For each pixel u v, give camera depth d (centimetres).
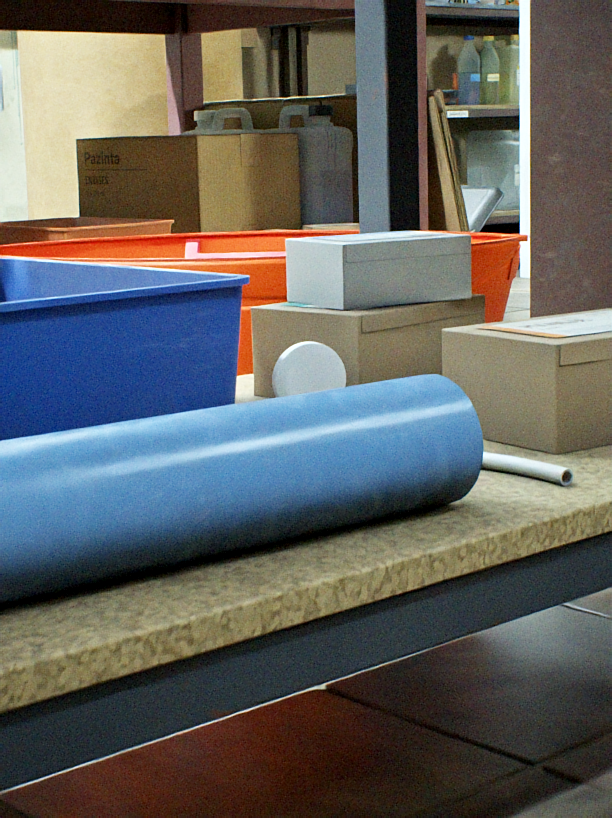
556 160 144.2
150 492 70.1
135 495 69.6
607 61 138.3
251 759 106.6
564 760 105.0
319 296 119.5
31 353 82.2
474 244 171.4
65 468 68.2
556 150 144.0
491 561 79.2
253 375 122.0
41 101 377.2
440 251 120.5
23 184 439.3
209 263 160.6
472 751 107.0
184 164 283.4
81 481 68.3
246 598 69.1
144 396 87.8
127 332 86.2
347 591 72.7
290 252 122.5
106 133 370.4
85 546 68.2
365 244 116.8
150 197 291.4
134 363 86.9
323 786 101.9
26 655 62.3
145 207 292.9
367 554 75.8
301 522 76.5
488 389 101.7
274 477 74.3
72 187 375.5
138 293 85.7
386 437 78.8
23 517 66.2
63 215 378.3
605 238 141.2
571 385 97.3
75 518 67.7
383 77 135.0
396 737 109.8
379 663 75.4
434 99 291.4
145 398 87.9
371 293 117.7
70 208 376.8
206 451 72.6
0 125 432.3
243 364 163.9
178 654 66.4
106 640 64.0
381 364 116.4
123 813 98.6
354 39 602.4
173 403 89.3
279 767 105.1
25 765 62.5
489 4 583.0
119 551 69.6
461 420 82.0
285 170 296.4
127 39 366.4
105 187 300.4
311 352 111.3
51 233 258.3
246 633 68.8
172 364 88.8
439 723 112.1
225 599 69.1
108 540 68.9
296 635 71.5
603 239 141.3
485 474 92.5
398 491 79.8
